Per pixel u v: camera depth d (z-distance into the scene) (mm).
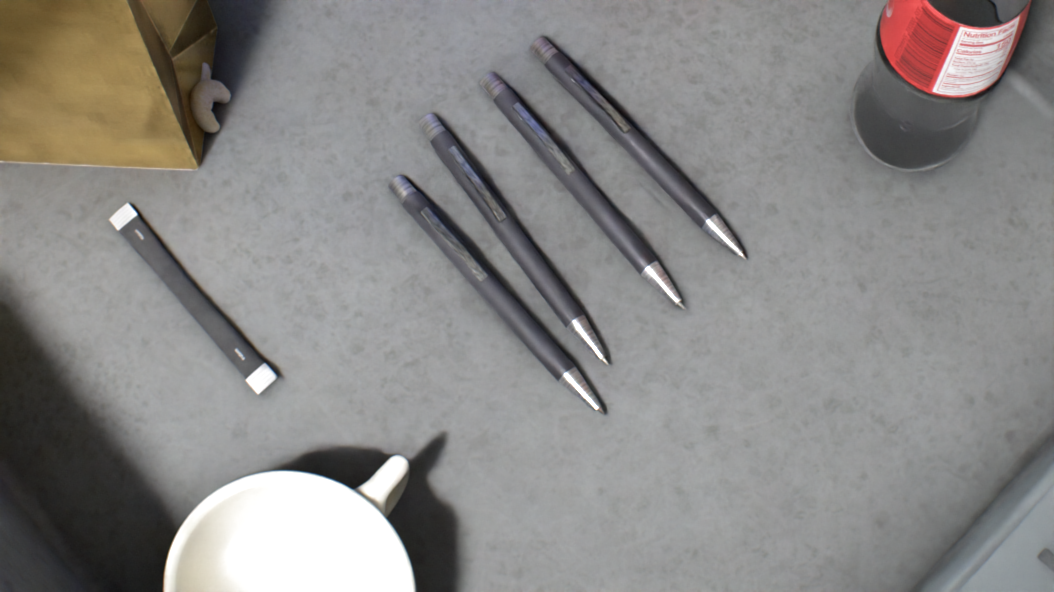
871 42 710
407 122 684
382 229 659
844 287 651
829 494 607
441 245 648
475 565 589
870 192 673
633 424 620
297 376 626
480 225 661
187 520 541
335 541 581
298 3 712
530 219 663
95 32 564
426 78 695
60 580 536
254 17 708
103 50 577
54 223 654
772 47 707
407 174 672
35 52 577
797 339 640
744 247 660
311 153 675
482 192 654
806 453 615
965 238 663
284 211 662
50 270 643
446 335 637
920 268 656
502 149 679
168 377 622
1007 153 684
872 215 668
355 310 641
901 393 628
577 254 656
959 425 621
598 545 595
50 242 650
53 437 606
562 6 715
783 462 613
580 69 699
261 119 683
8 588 448
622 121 673
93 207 659
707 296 648
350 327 637
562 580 587
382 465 608
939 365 634
